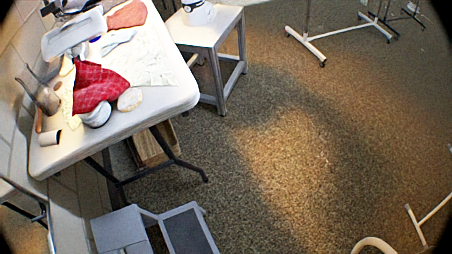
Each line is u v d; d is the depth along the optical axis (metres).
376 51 1.657
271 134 1.311
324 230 0.966
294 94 1.456
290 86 1.499
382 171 1.073
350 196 1.037
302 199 1.077
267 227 1.024
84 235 0.675
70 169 0.804
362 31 1.845
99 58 0.713
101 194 1.007
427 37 1.832
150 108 0.538
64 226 0.578
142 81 0.589
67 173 0.766
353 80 1.478
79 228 0.666
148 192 1.193
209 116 1.432
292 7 2.149
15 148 0.464
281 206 1.074
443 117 1.172
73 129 0.532
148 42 0.703
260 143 1.287
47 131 0.552
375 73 1.502
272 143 1.278
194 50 1.024
